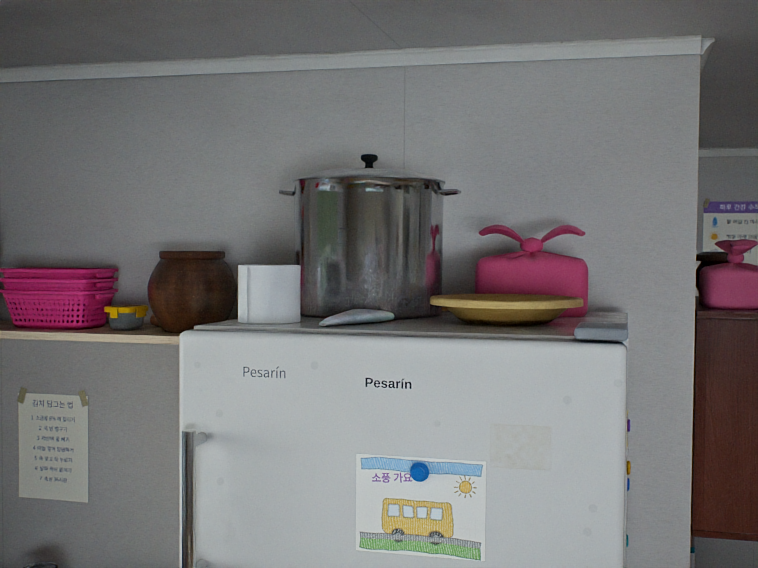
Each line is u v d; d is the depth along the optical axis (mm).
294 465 1514
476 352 1436
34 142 2452
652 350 2098
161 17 1902
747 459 2106
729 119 3302
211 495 1551
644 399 2106
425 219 1823
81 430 2448
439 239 1872
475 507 1445
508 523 1434
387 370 1471
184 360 1553
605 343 1399
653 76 2076
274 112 2291
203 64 2310
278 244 2301
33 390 2480
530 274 1891
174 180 2361
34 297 2224
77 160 2424
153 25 1971
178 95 2350
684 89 2061
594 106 2109
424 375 1457
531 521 1426
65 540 2474
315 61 2245
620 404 1389
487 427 1436
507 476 1432
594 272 2122
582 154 2119
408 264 1801
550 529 1419
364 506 1488
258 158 2305
